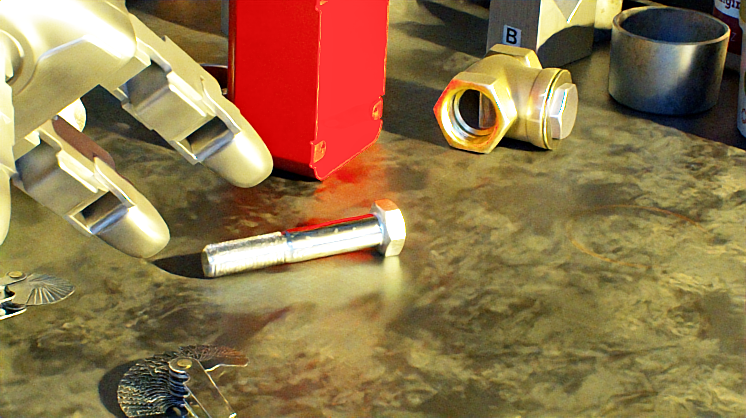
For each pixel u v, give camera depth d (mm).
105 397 775
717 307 878
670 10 1141
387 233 899
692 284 899
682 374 817
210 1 1256
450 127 1039
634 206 980
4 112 650
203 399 743
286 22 955
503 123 1020
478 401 786
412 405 781
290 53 960
